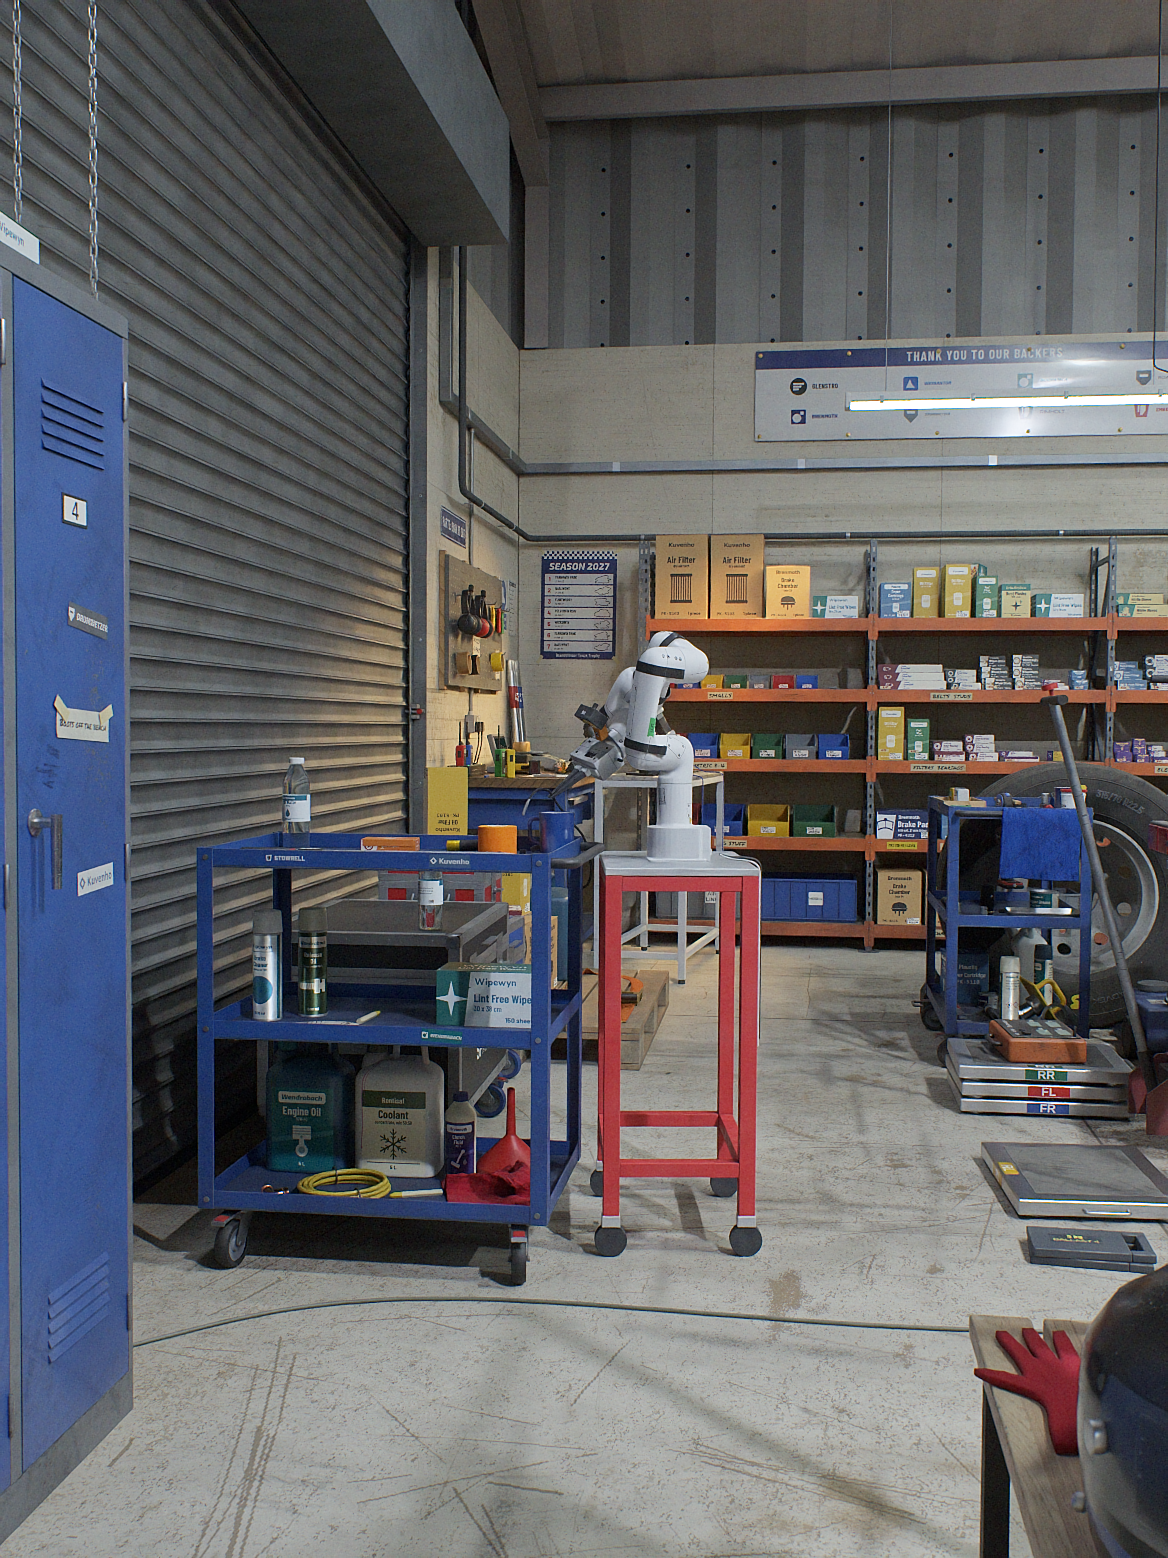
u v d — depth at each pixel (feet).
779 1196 12.117
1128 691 24.642
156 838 12.651
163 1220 11.437
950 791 18.655
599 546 27.375
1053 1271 10.480
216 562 13.951
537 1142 10.051
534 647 27.604
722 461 26.855
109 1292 7.981
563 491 27.434
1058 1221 11.545
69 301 7.418
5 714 6.860
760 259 27.197
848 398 22.368
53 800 7.315
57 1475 7.433
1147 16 24.577
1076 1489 4.533
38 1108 7.203
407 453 20.760
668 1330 9.414
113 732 7.952
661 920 25.817
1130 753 24.757
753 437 26.938
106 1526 7.075
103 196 11.602
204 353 13.571
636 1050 16.502
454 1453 7.806
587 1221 11.476
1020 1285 10.213
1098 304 26.232
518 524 27.623
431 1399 8.430
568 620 27.483
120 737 8.036
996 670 25.319
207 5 13.516
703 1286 10.158
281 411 15.665
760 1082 16.003
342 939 12.471
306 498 16.497
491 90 19.194
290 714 16.045
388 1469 7.634
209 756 13.834
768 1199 12.039
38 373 7.123
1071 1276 10.387
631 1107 14.919
